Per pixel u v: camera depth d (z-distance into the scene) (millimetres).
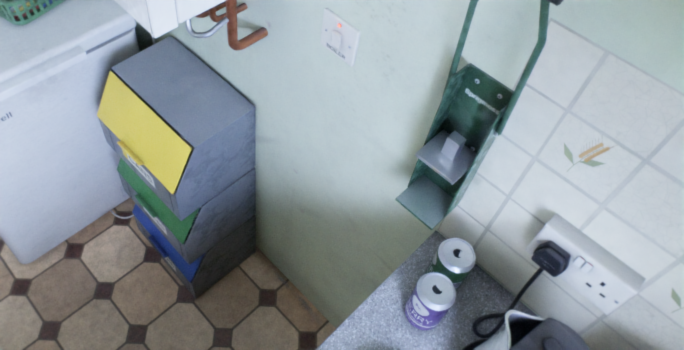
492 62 789
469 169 869
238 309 1884
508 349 759
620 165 722
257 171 1653
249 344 1813
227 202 1612
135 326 1824
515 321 804
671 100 629
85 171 1808
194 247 1636
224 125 1360
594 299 838
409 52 904
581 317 931
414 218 1152
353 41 982
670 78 617
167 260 1916
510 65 769
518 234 938
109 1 1566
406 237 1216
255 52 1283
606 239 803
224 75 1473
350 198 1312
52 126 1586
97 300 1870
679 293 758
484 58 796
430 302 898
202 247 1676
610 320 883
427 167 1023
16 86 1369
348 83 1075
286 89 1266
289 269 1902
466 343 971
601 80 679
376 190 1206
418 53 890
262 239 1948
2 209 1643
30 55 1410
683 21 577
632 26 618
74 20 1506
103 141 1783
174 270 1916
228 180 1538
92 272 1931
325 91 1150
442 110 864
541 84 746
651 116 656
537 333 768
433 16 826
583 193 791
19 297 1858
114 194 1999
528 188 865
